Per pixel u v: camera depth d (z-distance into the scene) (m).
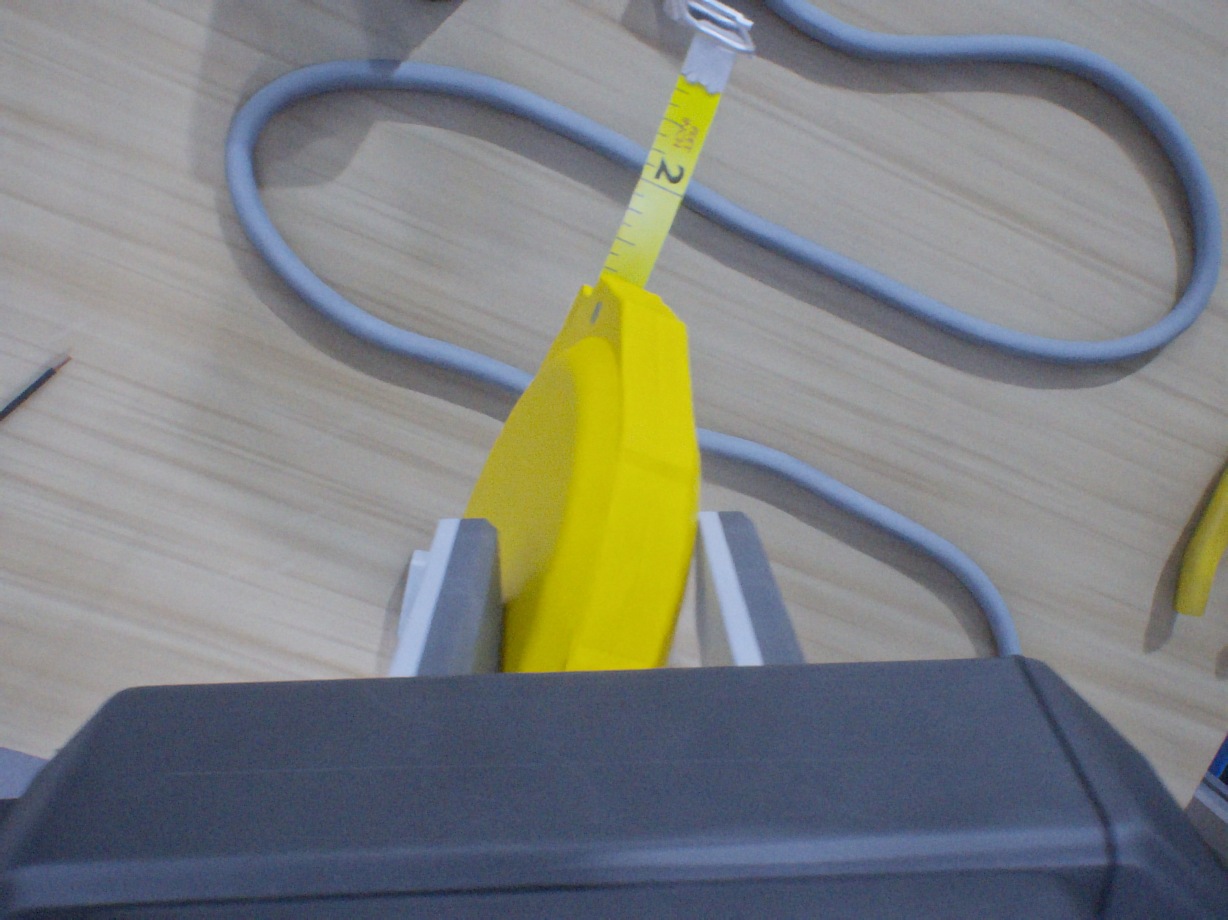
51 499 0.366
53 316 0.352
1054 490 0.413
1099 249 0.392
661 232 0.213
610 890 0.082
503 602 0.169
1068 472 0.411
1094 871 0.083
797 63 0.363
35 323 0.352
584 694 0.099
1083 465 0.412
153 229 0.349
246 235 0.354
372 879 0.081
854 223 0.378
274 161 0.349
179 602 0.380
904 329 0.390
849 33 0.354
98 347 0.356
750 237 0.368
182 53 0.338
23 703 0.381
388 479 0.379
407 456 0.378
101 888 0.081
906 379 0.394
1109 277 0.395
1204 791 0.494
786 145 0.369
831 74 0.365
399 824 0.085
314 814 0.086
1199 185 0.382
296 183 0.352
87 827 0.085
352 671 0.394
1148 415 0.410
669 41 0.356
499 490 0.204
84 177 0.343
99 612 0.377
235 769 0.090
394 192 0.356
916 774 0.089
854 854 0.083
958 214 0.382
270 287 0.358
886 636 0.418
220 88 0.342
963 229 0.384
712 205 0.362
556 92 0.355
